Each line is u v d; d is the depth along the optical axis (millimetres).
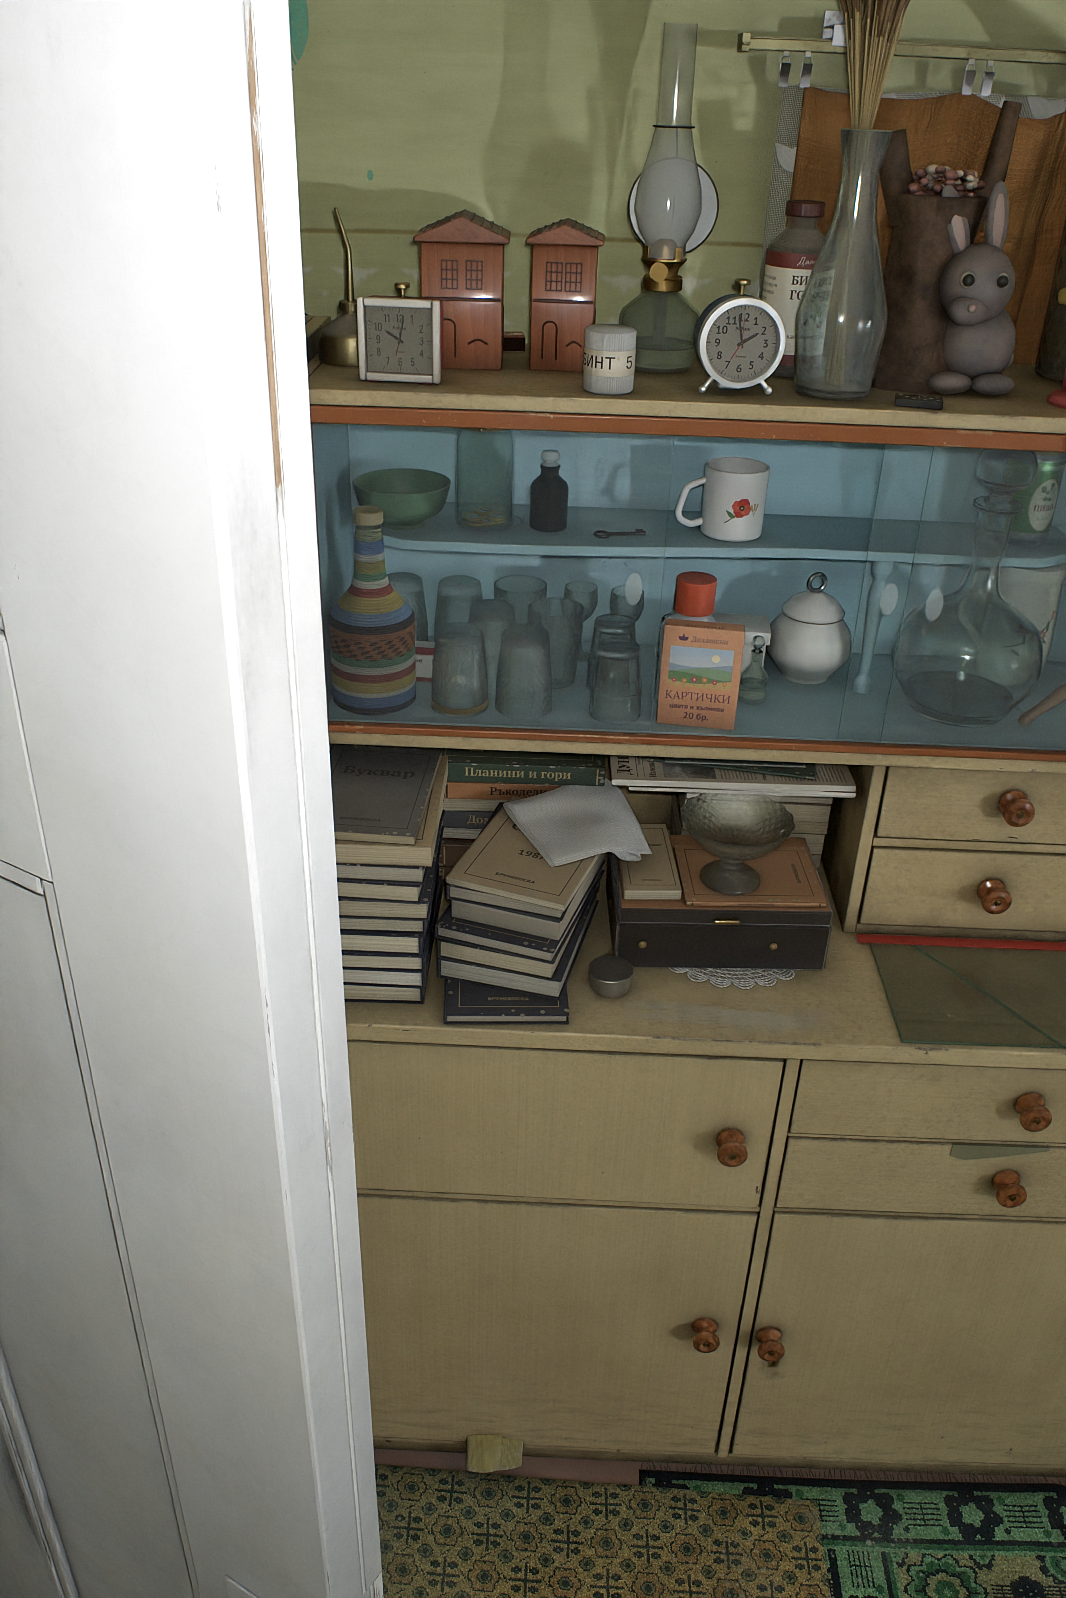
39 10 304
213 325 323
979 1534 1759
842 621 1522
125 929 456
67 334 345
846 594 1599
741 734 1422
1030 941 1563
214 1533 663
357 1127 1498
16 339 356
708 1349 1634
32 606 404
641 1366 1703
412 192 1451
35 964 517
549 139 1419
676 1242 1578
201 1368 581
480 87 1395
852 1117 1463
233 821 397
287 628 382
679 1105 1462
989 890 1505
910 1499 1803
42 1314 677
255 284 331
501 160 1431
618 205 1451
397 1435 1801
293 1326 517
